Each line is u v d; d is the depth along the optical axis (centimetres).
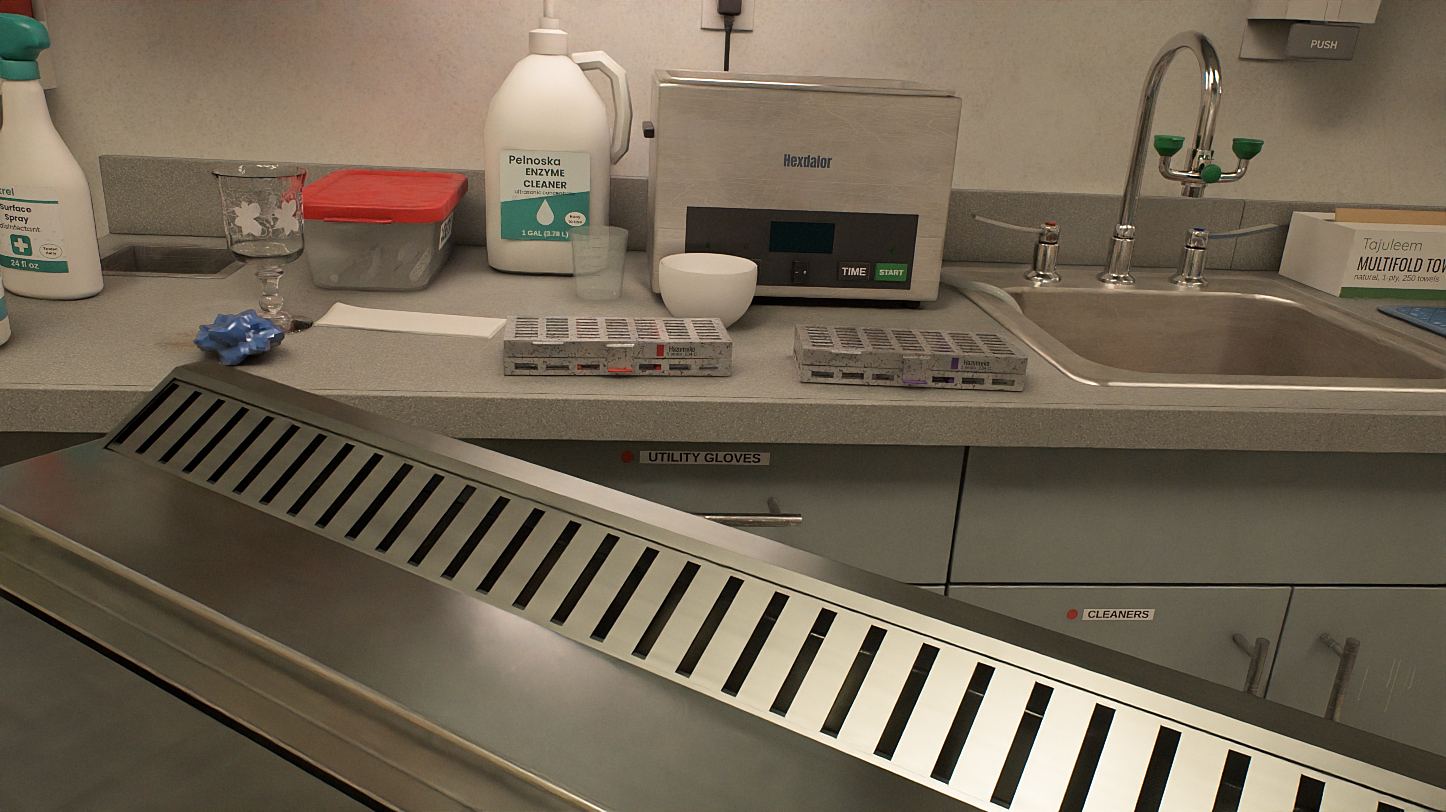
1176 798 38.0
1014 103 148.8
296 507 66.3
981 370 98.1
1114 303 141.5
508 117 126.2
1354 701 112.9
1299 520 104.9
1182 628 108.0
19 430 88.1
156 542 55.2
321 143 142.8
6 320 96.5
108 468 63.3
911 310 125.8
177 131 140.8
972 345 100.8
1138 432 96.9
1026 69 147.3
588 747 41.5
